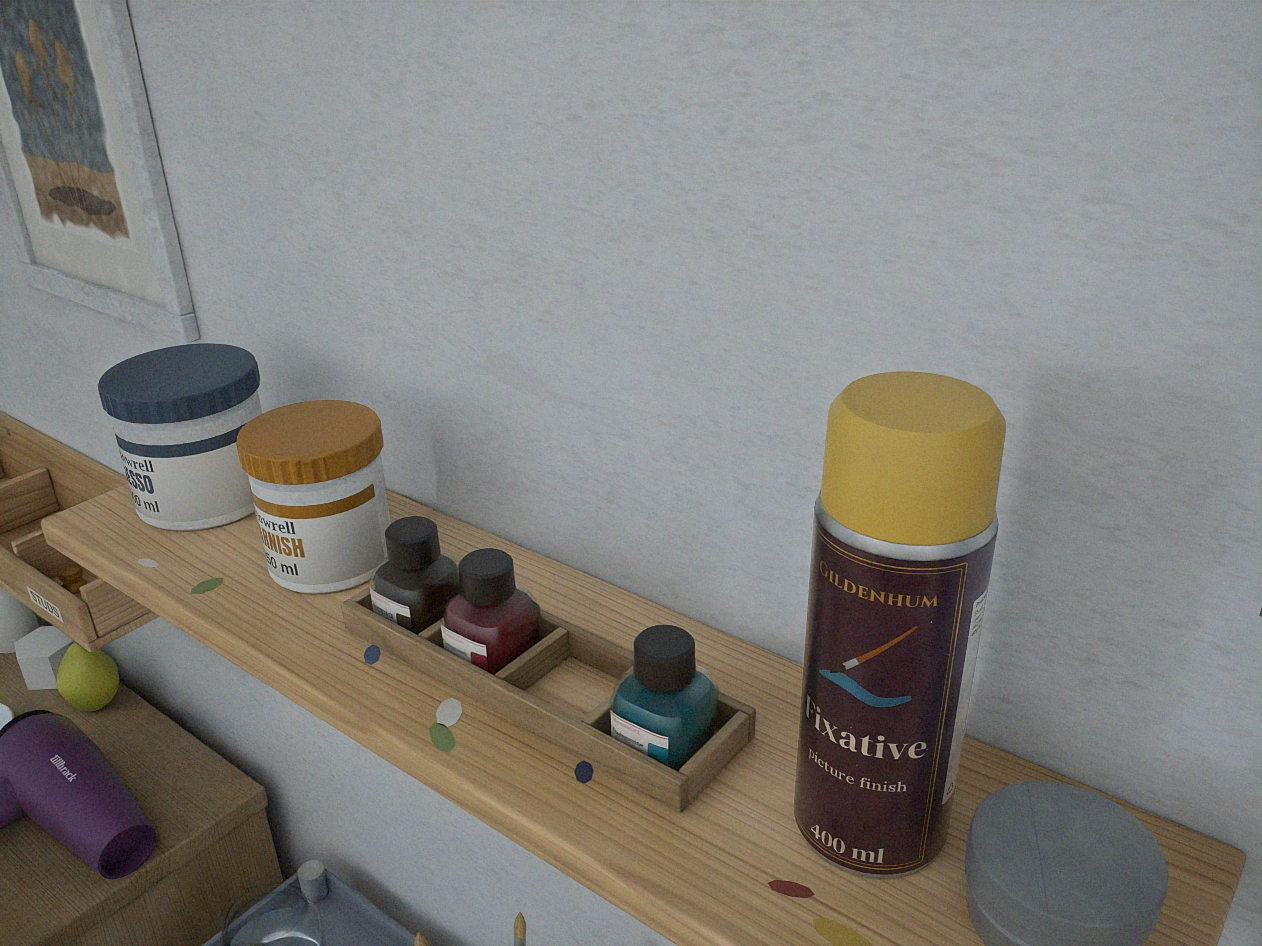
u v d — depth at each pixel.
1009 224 0.408
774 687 0.544
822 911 0.423
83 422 1.035
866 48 0.416
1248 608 0.407
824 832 0.437
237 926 0.961
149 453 0.667
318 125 0.641
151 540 0.687
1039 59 0.379
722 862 0.446
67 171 0.844
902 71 0.411
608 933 0.791
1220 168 0.357
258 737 1.064
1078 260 0.397
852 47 0.419
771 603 0.561
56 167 0.853
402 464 0.723
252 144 0.690
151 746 1.098
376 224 0.643
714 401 0.532
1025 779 0.483
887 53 0.412
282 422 0.624
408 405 0.693
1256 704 0.419
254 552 0.671
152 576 0.649
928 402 0.369
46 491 1.117
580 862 0.453
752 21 0.441
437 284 0.629
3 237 0.986
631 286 0.537
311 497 0.596
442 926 0.967
